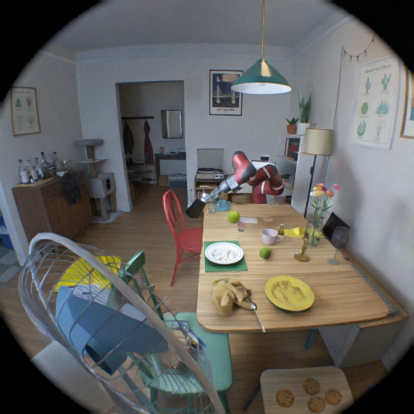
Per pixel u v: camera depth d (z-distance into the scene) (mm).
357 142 1565
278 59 2820
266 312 779
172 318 1083
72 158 2927
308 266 1047
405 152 1128
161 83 4637
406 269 1116
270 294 834
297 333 1470
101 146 3238
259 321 732
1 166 1716
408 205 1121
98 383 210
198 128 3179
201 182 3431
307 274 988
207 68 2864
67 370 197
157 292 1865
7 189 1815
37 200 1914
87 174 3234
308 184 2226
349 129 1656
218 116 3120
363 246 1533
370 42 1267
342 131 1789
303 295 838
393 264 1225
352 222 1678
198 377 169
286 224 1514
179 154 5011
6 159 1776
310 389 723
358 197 1602
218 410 179
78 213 2530
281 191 1863
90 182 2962
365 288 880
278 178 1649
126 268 837
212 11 1866
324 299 833
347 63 1614
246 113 3111
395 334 1088
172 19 2021
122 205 3618
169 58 2797
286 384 762
